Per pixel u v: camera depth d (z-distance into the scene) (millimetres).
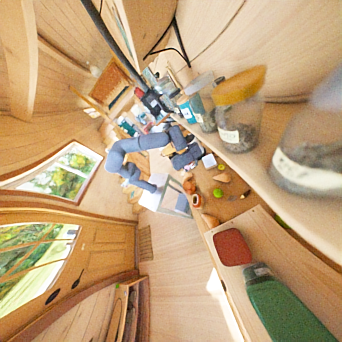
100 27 728
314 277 157
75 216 1203
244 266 210
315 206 79
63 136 1616
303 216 80
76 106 2255
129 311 918
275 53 131
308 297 154
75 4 1117
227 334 631
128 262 1438
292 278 165
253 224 250
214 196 548
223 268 235
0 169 871
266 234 217
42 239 861
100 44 1563
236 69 193
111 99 2193
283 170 82
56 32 1230
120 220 1746
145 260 1422
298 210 84
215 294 748
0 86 1085
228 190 513
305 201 84
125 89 2128
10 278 711
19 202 826
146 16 158
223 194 520
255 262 201
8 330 664
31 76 983
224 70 224
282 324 121
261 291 136
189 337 723
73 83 1818
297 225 81
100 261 1144
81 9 1155
